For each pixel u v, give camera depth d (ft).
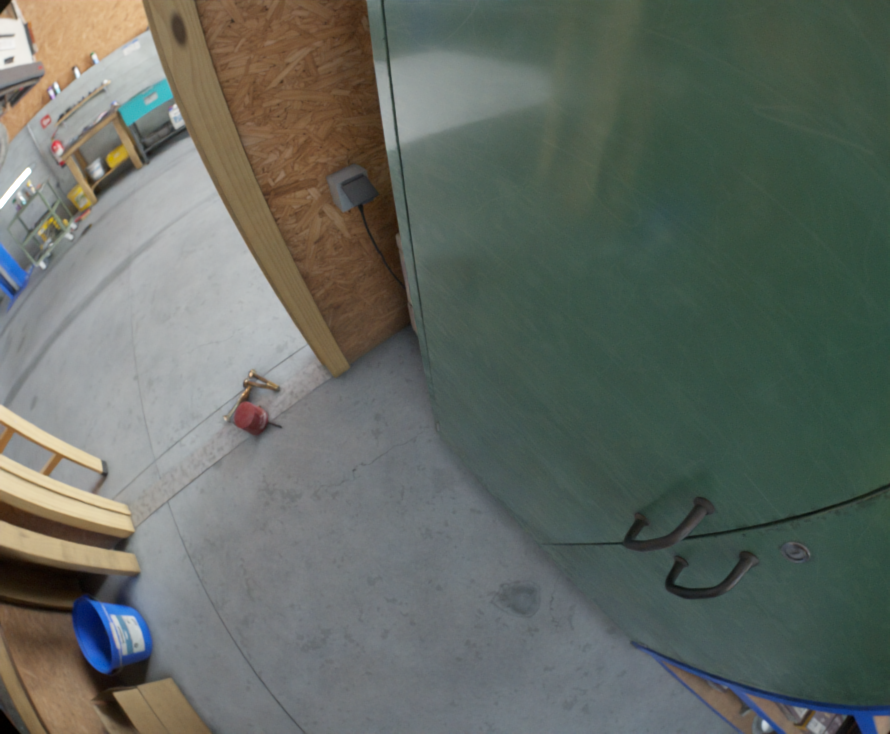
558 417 1.128
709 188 0.347
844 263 0.223
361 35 1.460
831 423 0.319
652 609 1.421
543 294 0.816
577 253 0.644
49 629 1.095
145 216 6.261
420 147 0.824
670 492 0.807
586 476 1.207
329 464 3.428
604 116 0.405
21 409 3.534
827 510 0.357
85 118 5.604
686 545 0.857
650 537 1.036
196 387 3.865
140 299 4.744
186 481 3.241
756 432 0.476
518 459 1.772
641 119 0.362
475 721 2.102
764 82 0.188
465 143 0.687
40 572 1.577
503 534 3.081
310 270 2.670
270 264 2.310
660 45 0.258
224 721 1.791
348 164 2.190
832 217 0.212
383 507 3.221
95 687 1.114
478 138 0.646
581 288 0.695
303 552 2.967
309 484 3.318
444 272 1.183
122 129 6.707
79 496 2.147
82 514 2.071
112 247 5.797
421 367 3.973
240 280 4.763
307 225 2.343
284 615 2.619
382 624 2.643
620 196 0.481
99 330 4.454
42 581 1.518
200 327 4.346
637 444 0.832
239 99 1.336
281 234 2.239
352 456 3.474
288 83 1.456
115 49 4.595
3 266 4.614
